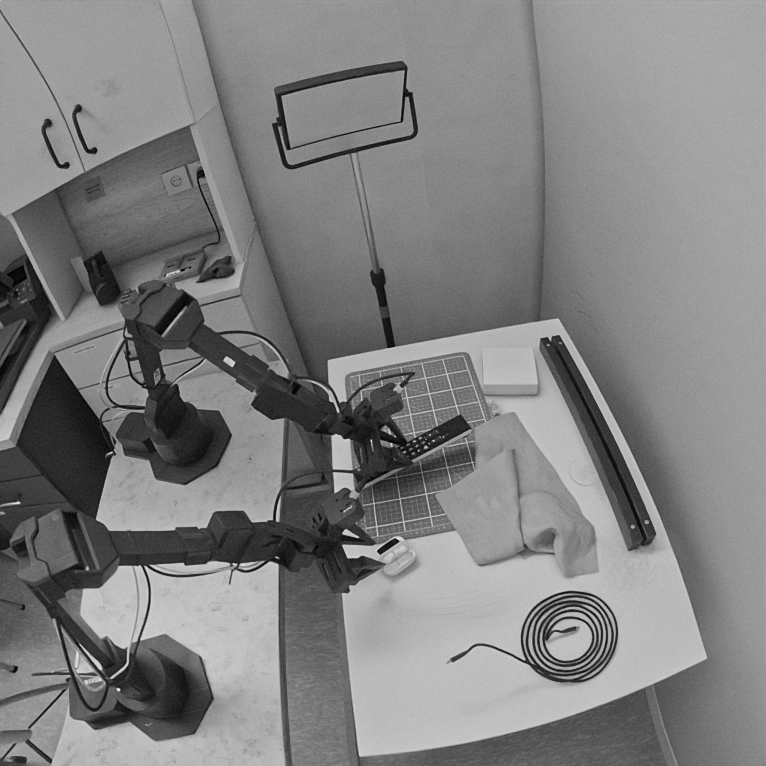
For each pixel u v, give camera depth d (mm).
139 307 677
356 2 918
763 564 603
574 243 1314
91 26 658
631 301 1051
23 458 1061
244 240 1243
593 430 891
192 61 854
